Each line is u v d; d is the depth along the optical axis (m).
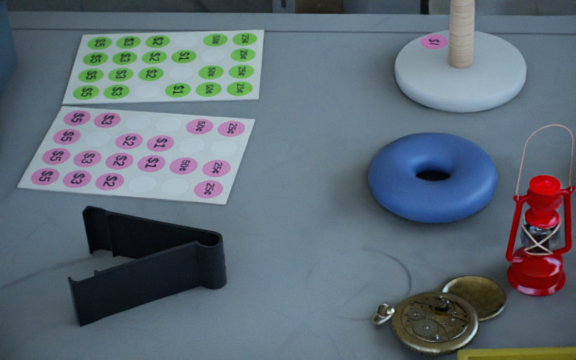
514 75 0.940
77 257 0.819
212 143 0.910
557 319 0.755
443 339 0.730
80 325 0.766
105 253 0.821
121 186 0.874
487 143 0.898
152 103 0.956
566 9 1.105
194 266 0.780
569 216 0.758
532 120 0.918
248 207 0.852
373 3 2.093
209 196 0.861
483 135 0.906
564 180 0.861
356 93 0.955
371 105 0.942
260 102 0.951
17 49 1.027
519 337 0.745
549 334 0.746
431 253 0.807
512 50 0.968
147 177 0.881
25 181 0.883
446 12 1.110
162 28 1.043
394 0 2.086
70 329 0.766
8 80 0.982
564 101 0.935
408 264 0.800
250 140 0.913
